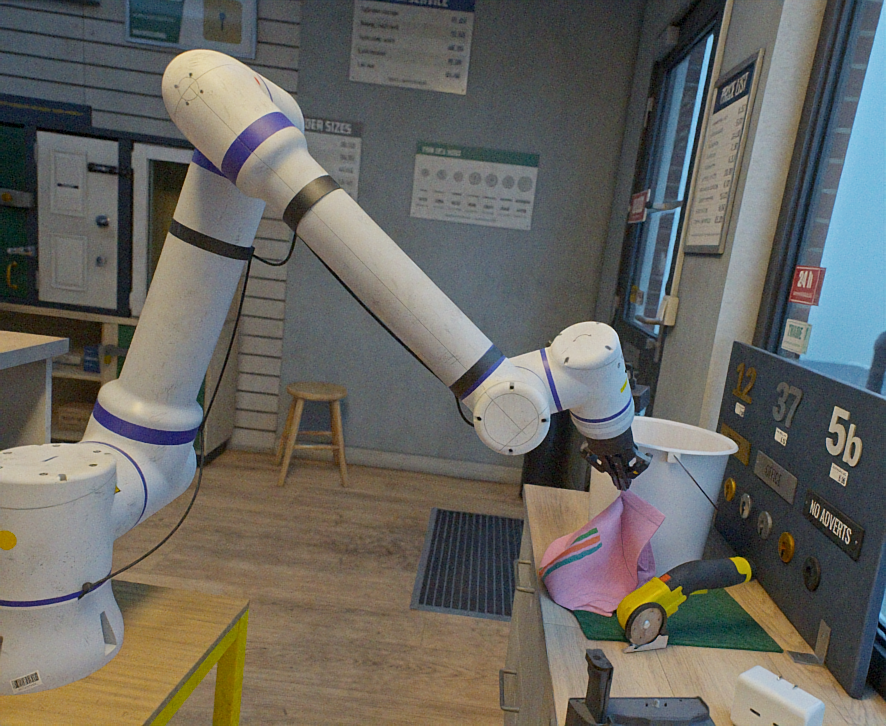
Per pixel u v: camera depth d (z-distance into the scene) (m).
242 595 2.410
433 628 2.334
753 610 1.310
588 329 1.074
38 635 0.983
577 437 3.701
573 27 3.399
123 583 1.265
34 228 3.303
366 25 3.437
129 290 3.343
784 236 1.641
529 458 3.535
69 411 3.554
